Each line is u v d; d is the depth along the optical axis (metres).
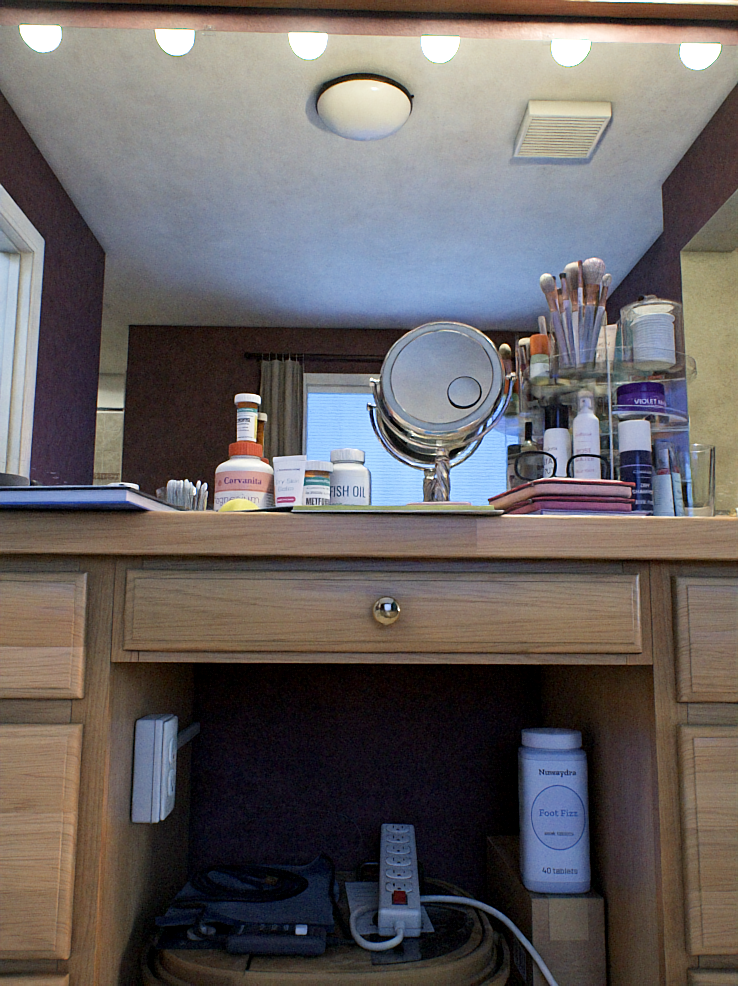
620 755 1.079
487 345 1.463
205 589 0.947
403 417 1.445
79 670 0.935
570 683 1.318
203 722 1.487
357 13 1.692
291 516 0.945
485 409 1.427
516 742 1.499
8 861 0.900
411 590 0.954
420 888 1.260
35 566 0.964
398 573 0.960
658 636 0.974
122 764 1.009
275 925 1.081
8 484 1.038
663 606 0.979
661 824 0.944
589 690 1.217
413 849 1.263
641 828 1.001
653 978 0.957
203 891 1.177
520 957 1.175
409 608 0.951
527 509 1.077
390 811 1.476
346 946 1.038
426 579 0.959
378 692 1.504
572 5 1.670
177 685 1.342
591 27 1.704
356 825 1.471
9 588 0.941
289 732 1.489
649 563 0.986
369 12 1.693
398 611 0.923
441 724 1.500
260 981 0.954
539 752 1.166
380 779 1.483
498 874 1.334
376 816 1.474
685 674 0.953
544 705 1.485
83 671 0.941
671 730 0.960
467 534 0.948
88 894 0.915
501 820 1.479
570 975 1.106
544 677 1.487
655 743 0.959
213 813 1.466
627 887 1.047
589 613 0.957
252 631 0.942
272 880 1.226
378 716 1.498
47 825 0.906
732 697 0.951
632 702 1.037
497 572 0.966
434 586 0.956
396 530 0.946
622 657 0.970
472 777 1.488
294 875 1.279
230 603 0.946
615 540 0.952
